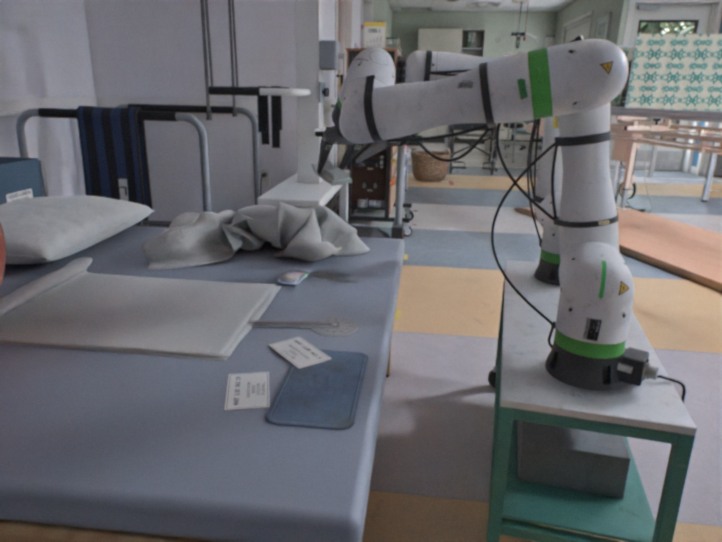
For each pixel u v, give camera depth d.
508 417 1.091
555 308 1.541
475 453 1.721
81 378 1.067
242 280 1.616
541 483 1.258
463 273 3.397
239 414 0.959
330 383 1.057
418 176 6.705
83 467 0.822
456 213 5.034
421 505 1.503
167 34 3.690
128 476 0.804
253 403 0.989
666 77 5.429
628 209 5.045
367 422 0.945
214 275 1.654
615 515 1.174
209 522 0.753
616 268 1.076
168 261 1.755
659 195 6.084
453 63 1.591
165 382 1.057
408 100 1.099
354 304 1.453
